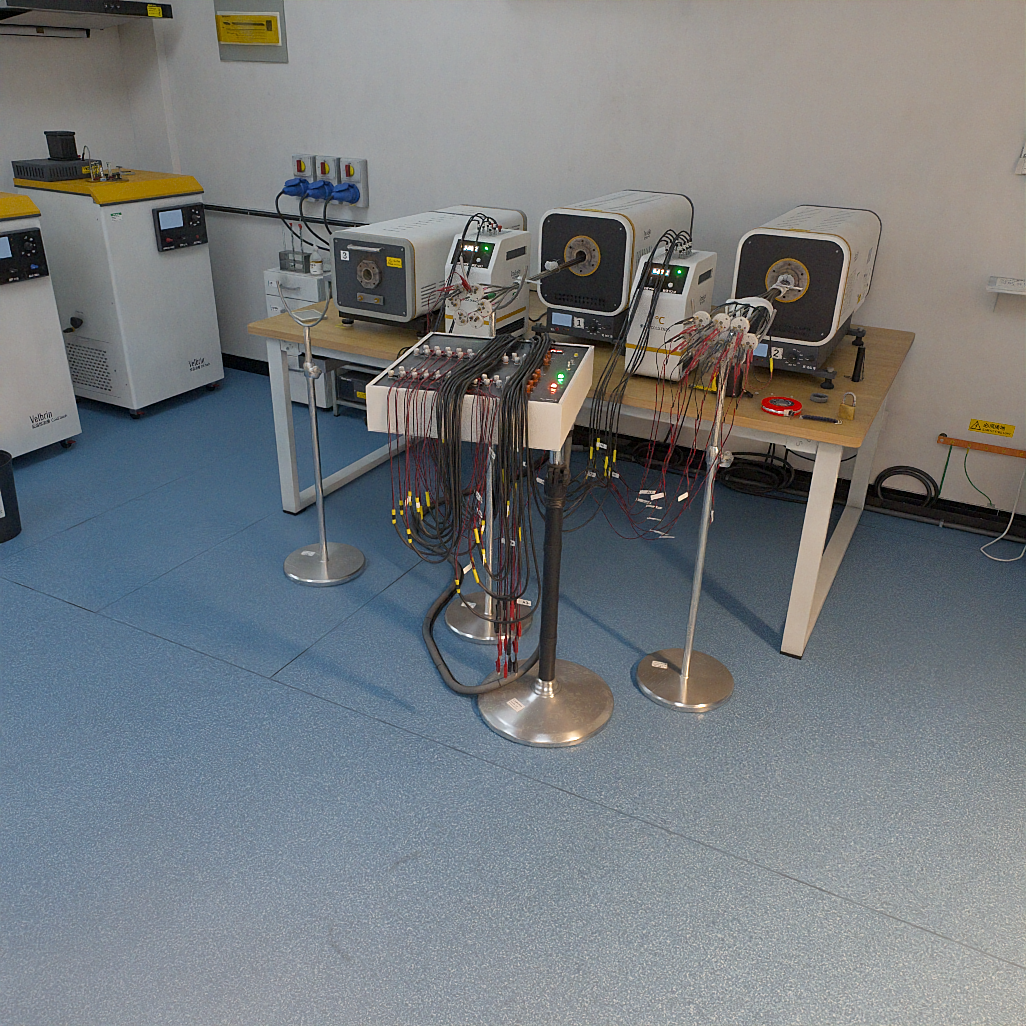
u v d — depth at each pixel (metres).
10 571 3.272
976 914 2.050
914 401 3.750
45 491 3.869
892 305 3.650
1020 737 2.601
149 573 3.285
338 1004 1.813
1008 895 2.101
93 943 1.923
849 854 2.194
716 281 3.934
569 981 1.871
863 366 2.940
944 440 3.712
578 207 3.121
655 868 2.139
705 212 3.846
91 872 2.088
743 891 2.087
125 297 4.361
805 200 3.650
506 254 3.099
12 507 3.455
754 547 3.587
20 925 1.959
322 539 3.295
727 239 3.846
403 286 3.162
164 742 2.484
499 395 2.091
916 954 1.953
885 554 3.565
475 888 2.073
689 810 2.308
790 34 3.456
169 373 4.701
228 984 1.846
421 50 4.152
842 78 3.432
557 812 2.289
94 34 4.712
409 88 4.249
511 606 2.244
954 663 2.918
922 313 3.611
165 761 2.418
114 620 3.008
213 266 5.221
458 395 2.062
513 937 1.960
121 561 3.356
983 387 3.612
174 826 2.216
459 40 4.053
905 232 3.530
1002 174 3.317
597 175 3.997
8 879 2.066
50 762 2.404
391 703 2.658
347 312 3.315
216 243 5.145
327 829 2.219
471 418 2.062
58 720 2.555
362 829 2.222
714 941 1.966
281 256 4.633
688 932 1.984
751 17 3.494
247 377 5.308
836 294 2.758
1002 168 3.310
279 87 4.569
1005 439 3.648
